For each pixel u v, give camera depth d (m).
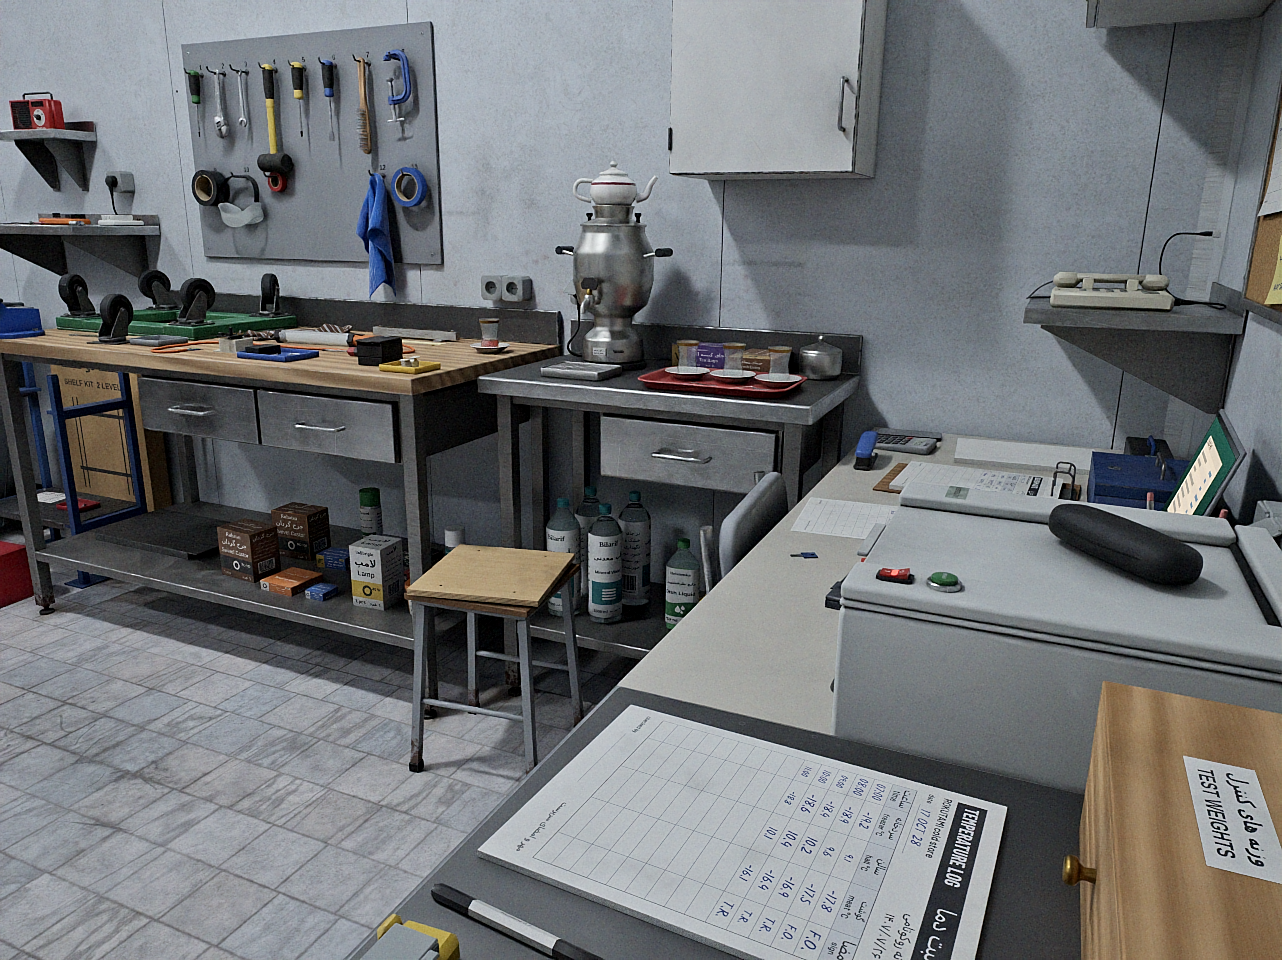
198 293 2.727
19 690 2.497
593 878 0.564
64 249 3.497
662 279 2.530
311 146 2.893
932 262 2.232
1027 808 0.645
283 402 2.307
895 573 0.777
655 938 0.524
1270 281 1.383
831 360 2.233
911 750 0.780
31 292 3.635
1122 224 2.049
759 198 2.368
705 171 2.143
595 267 2.284
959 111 2.131
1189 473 1.414
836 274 2.333
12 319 2.707
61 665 2.640
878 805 0.639
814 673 1.050
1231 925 0.385
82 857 1.848
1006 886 0.569
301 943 1.634
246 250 3.105
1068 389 2.174
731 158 2.111
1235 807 0.464
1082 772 0.724
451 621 2.438
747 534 1.506
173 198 3.206
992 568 0.850
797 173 2.078
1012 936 0.528
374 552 2.464
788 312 2.406
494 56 2.580
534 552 2.235
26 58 3.342
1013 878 0.576
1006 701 0.736
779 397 2.012
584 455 2.684
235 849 1.877
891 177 2.225
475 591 1.994
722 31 2.053
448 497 3.015
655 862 0.579
